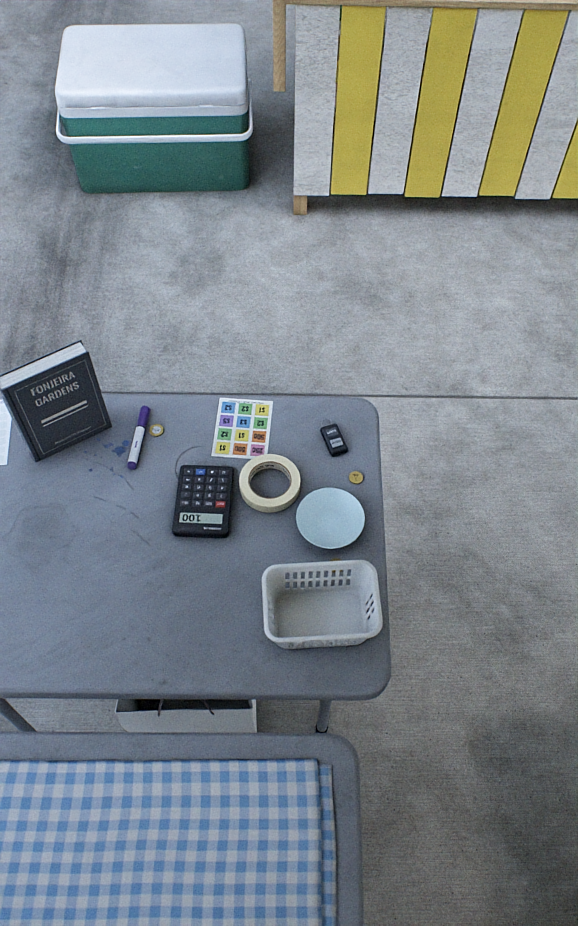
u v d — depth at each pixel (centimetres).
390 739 211.0
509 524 240.9
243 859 128.5
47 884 126.2
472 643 223.5
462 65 248.0
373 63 247.5
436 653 222.0
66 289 279.8
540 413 259.7
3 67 334.8
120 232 292.8
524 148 272.9
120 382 262.1
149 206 299.2
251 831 130.4
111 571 153.8
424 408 259.7
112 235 292.1
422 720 213.4
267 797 132.8
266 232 294.3
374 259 289.2
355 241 293.1
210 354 268.0
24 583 152.3
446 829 201.1
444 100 257.9
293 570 146.1
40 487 161.9
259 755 136.6
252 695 144.3
